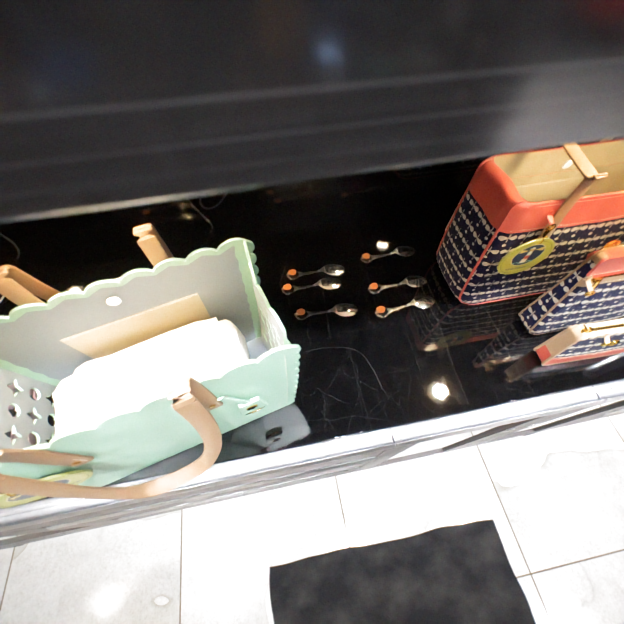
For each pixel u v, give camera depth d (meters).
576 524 1.199
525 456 1.319
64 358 0.385
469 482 1.273
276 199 0.584
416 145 0.075
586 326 0.429
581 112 0.075
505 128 0.075
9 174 0.063
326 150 0.071
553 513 1.217
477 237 0.460
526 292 0.569
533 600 1.091
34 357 0.361
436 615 1.072
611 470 1.289
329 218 0.649
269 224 0.632
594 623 1.061
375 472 1.295
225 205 0.574
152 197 0.073
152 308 0.376
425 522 1.208
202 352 0.382
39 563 1.158
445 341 0.538
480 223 0.450
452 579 1.119
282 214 0.617
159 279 0.342
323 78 0.059
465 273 0.510
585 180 0.358
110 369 0.373
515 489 1.259
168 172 0.069
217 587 1.118
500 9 0.055
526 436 1.358
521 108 0.072
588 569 1.132
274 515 1.224
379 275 0.610
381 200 0.634
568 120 0.077
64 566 1.153
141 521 1.219
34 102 0.054
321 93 0.061
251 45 0.053
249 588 1.116
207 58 0.053
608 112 0.077
